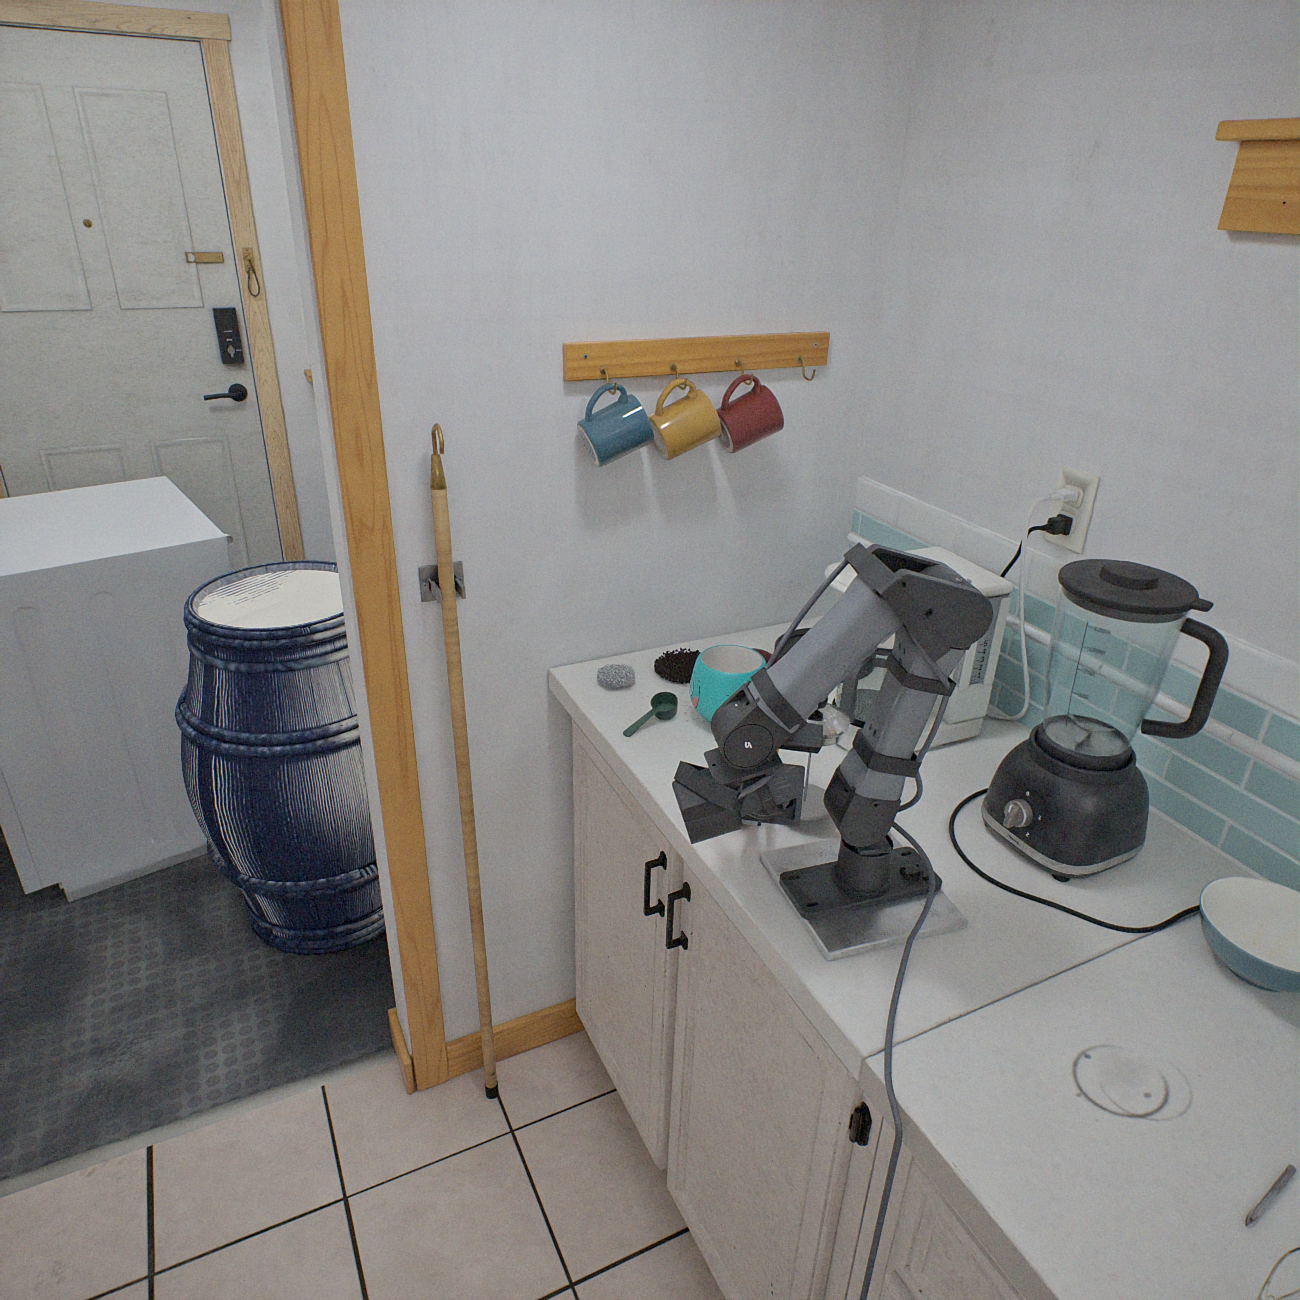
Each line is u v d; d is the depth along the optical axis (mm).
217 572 2289
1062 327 1316
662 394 1464
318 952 2224
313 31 1103
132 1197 1700
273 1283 1576
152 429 3295
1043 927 1095
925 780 1360
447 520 1404
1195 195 1118
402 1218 1681
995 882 1156
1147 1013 985
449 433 1391
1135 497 1260
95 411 3197
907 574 902
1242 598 1153
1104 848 1146
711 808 1006
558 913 1900
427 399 1356
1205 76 1083
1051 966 1041
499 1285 1584
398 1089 1916
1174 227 1147
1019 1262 764
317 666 1916
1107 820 1132
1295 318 1042
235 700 1901
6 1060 1950
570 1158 1793
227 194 3091
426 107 1202
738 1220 1377
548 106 1265
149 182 2995
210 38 2901
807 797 1271
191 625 1911
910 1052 931
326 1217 1678
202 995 2118
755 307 1528
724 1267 1459
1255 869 1190
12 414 3096
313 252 1199
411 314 1298
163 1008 2082
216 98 2970
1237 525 1142
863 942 1047
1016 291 1376
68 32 2767
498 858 1771
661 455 1528
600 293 1404
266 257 3227
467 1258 1622
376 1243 1640
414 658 1520
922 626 929
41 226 2921
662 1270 1614
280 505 3575
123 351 3160
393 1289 1573
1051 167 1287
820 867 1144
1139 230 1189
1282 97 1015
